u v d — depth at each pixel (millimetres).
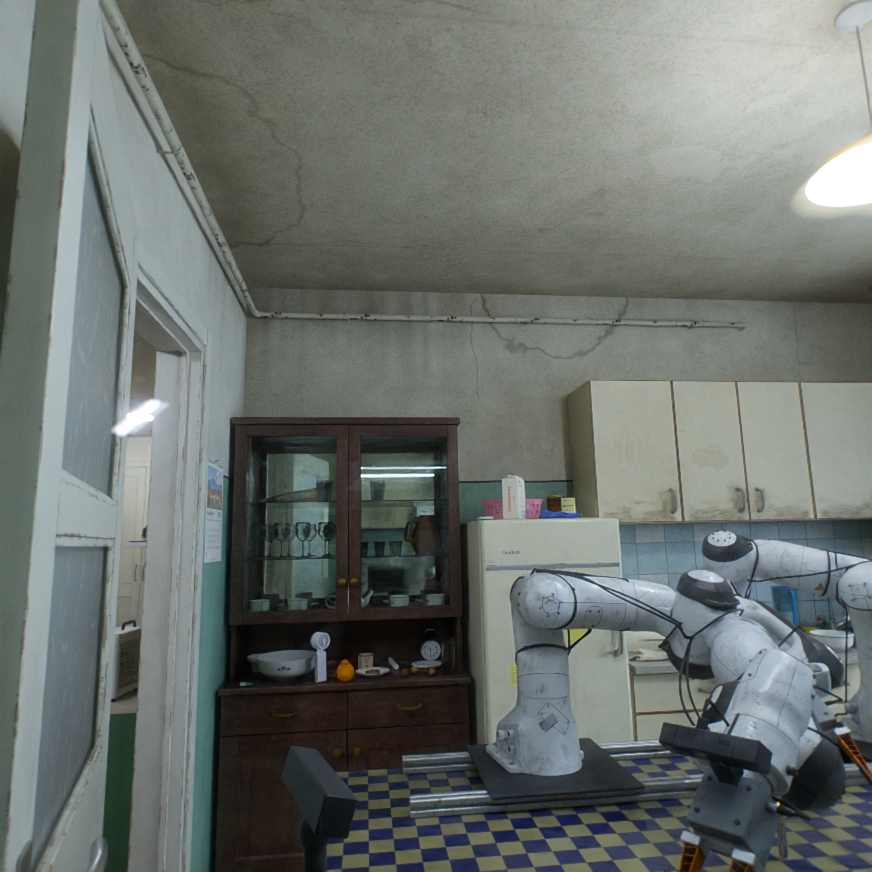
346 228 2498
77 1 659
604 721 2320
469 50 1601
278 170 2099
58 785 837
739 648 1059
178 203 1919
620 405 2847
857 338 3407
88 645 1045
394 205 2334
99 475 1084
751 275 3039
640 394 2868
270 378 2992
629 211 2414
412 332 3114
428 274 2948
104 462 1138
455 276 2977
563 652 1300
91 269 913
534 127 1908
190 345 2120
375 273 2924
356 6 1462
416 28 1529
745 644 1060
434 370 3095
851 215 2482
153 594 2040
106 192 923
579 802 1165
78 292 823
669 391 2887
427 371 3090
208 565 2280
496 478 3040
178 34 1531
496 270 2920
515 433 3089
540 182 2204
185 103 1771
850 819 1088
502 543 2387
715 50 1619
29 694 576
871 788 1217
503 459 3060
